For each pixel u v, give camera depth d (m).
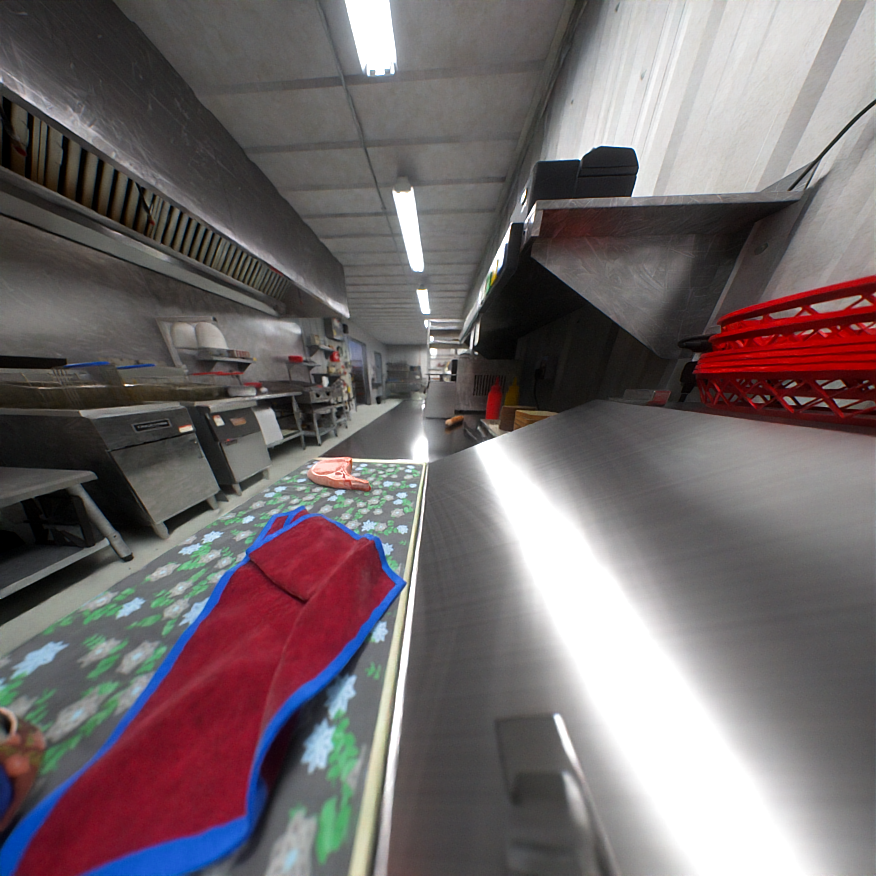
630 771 0.066
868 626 0.071
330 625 0.131
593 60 0.730
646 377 0.505
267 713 0.096
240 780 0.088
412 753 0.089
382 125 1.244
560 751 0.072
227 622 0.143
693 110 0.428
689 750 0.065
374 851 0.082
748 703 0.068
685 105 0.435
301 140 1.330
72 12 0.740
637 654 0.086
